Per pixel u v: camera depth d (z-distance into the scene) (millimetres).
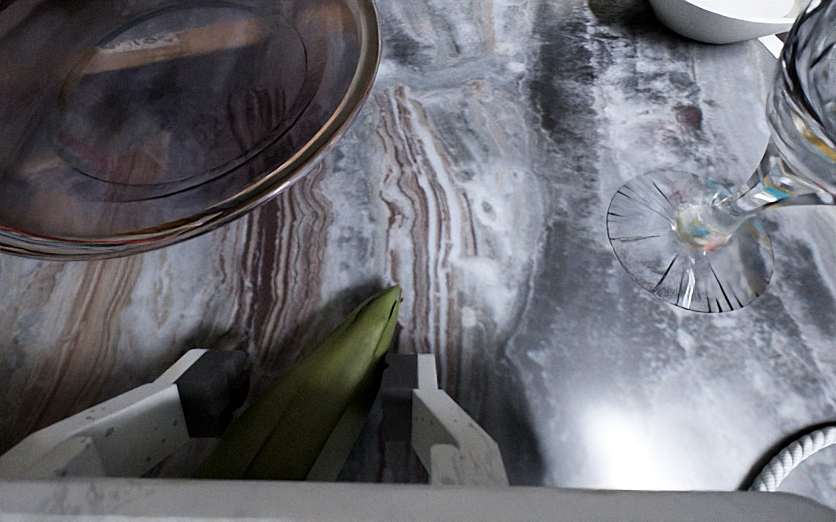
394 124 153
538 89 159
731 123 148
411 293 123
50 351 119
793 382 108
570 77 161
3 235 115
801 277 121
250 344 118
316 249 131
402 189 140
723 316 116
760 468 99
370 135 151
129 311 123
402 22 180
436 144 148
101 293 126
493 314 119
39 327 122
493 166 143
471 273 125
